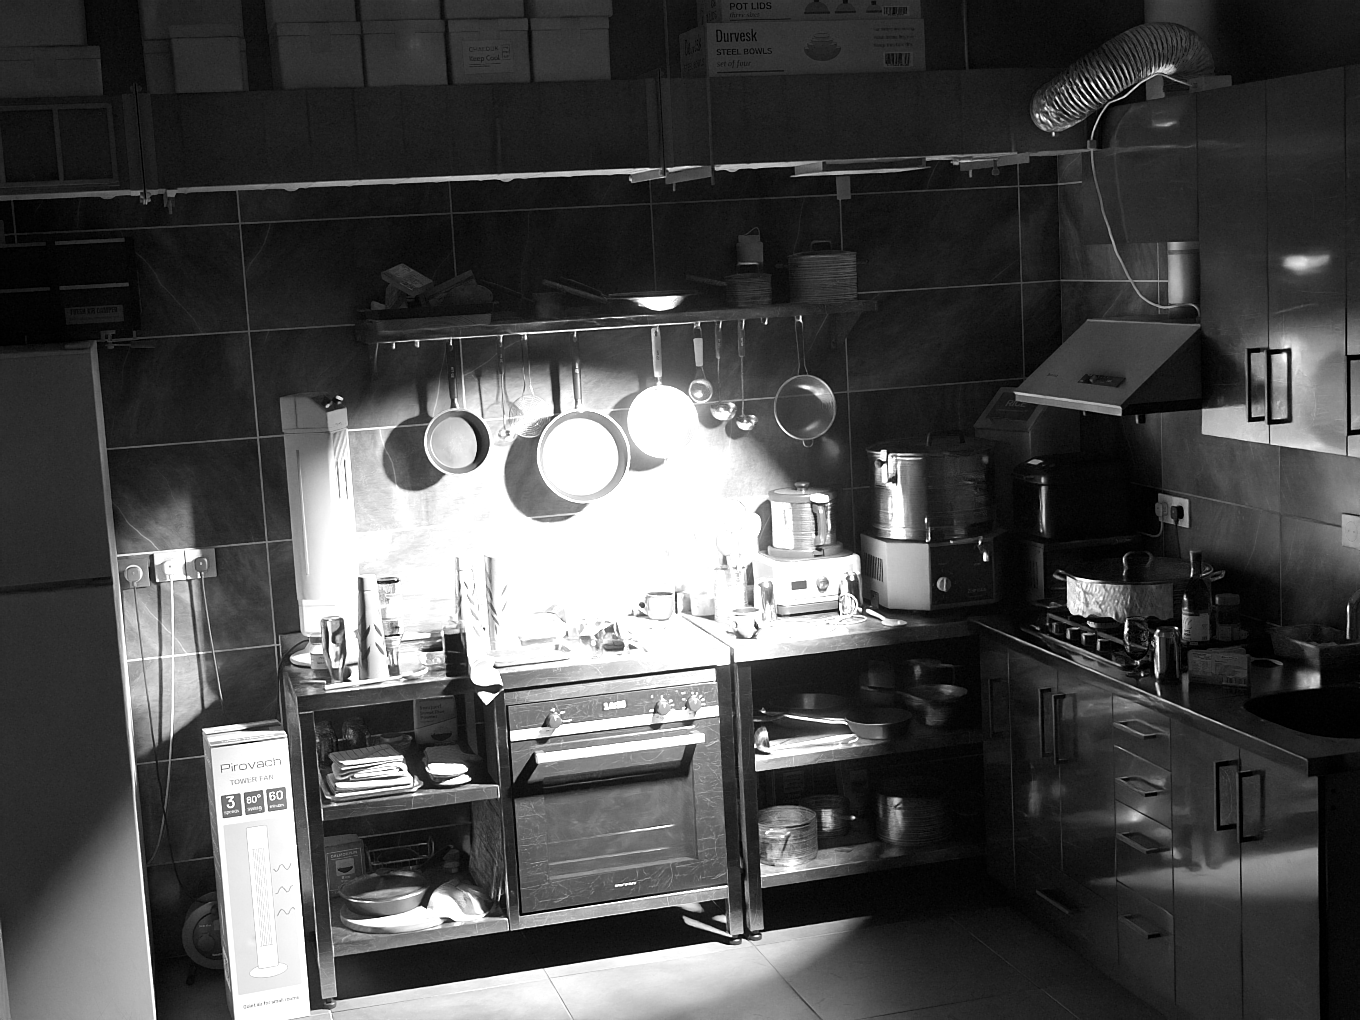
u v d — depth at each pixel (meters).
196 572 5.483
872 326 5.976
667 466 5.844
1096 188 5.175
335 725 5.655
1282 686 4.526
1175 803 4.527
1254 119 4.424
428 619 5.646
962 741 5.590
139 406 5.395
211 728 5.110
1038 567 5.618
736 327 5.854
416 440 5.623
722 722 5.363
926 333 6.028
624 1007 5.054
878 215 5.938
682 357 5.817
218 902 5.163
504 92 4.670
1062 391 5.023
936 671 5.873
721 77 4.816
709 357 5.841
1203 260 4.689
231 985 5.034
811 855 5.567
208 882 5.606
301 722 5.036
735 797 5.400
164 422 5.419
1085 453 5.781
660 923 5.666
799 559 5.700
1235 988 4.339
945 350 6.053
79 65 4.430
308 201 5.458
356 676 5.227
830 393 5.964
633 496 5.826
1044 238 6.102
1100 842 4.918
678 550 5.886
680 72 5.152
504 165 4.691
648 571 5.867
